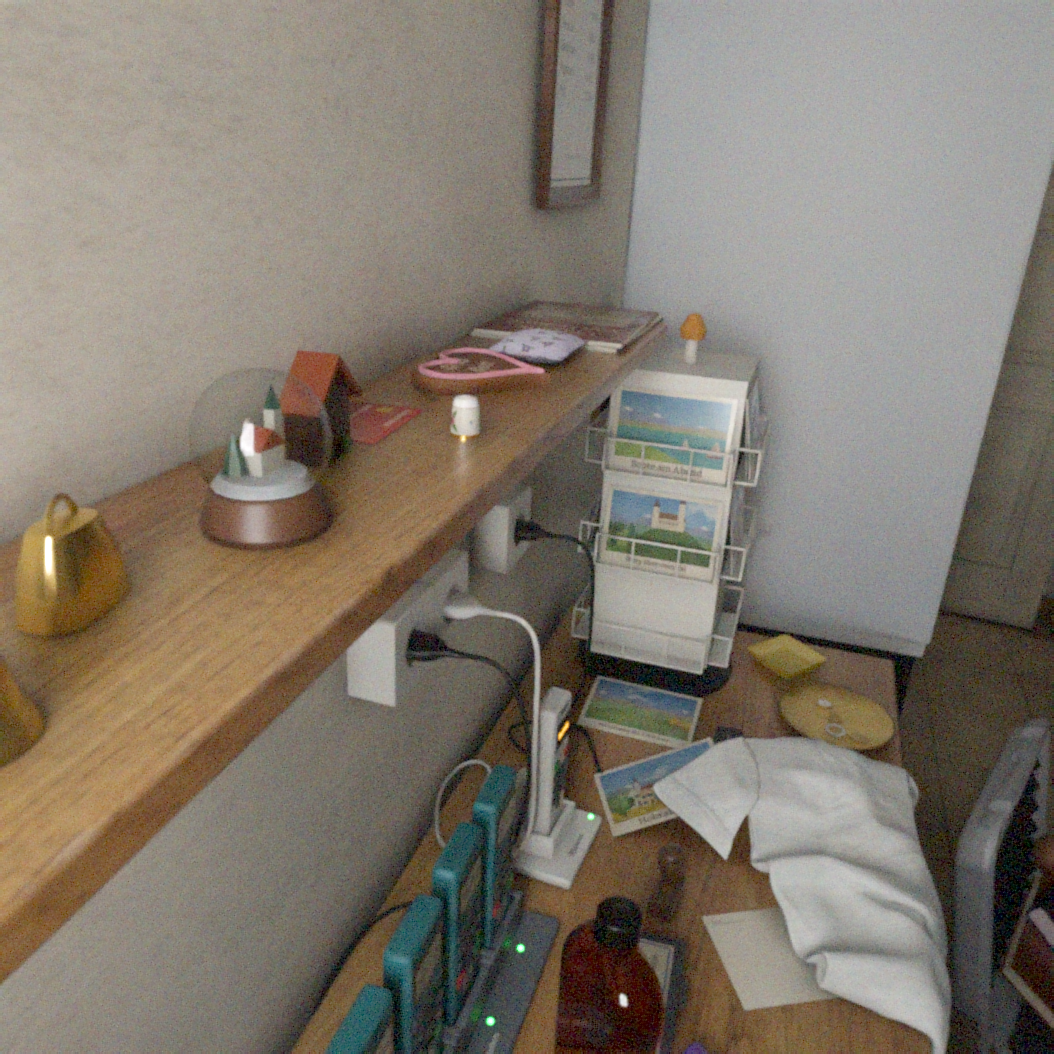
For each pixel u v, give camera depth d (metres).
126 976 0.539
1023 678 2.954
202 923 0.609
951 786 2.418
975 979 1.483
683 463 1.118
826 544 1.662
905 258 1.453
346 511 0.451
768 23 1.396
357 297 0.670
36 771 0.259
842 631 1.719
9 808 0.244
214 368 0.523
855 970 0.790
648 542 1.155
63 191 0.401
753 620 1.768
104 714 0.285
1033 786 1.744
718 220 1.520
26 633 0.328
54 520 0.331
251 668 0.314
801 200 1.470
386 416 0.607
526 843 0.908
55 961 0.478
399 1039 0.616
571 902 0.895
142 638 0.329
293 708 0.681
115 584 0.349
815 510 1.645
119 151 0.428
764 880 0.935
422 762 0.976
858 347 1.523
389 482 0.492
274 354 0.579
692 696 1.238
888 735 1.166
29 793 0.250
